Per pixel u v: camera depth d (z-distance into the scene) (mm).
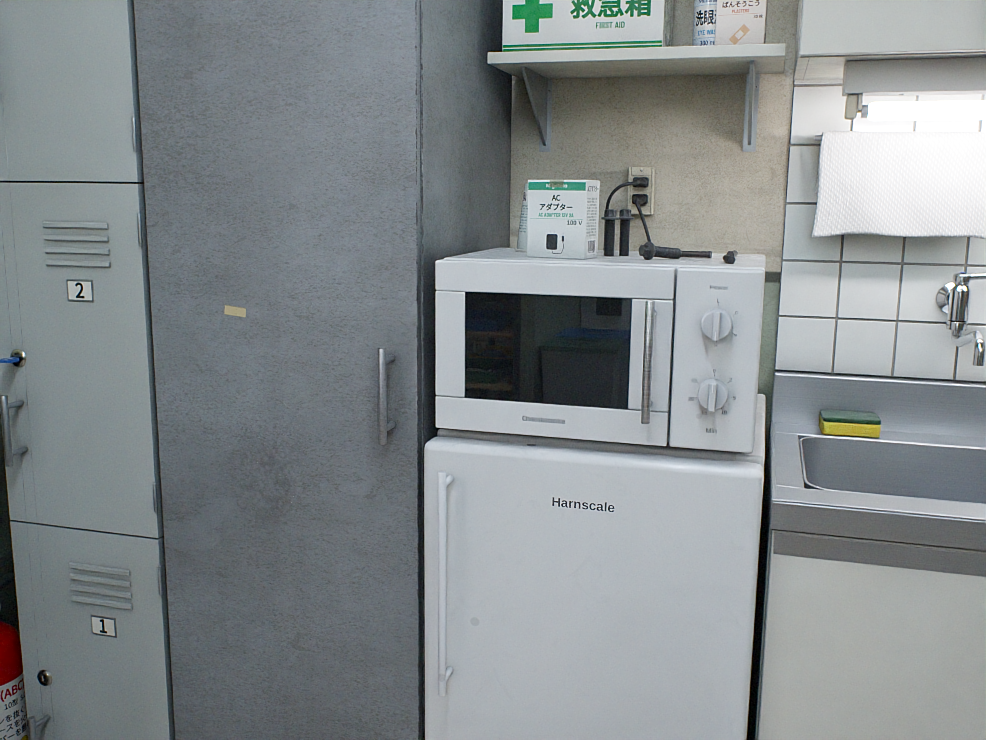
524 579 1364
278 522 1483
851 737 1307
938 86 1363
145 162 1437
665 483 1282
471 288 1327
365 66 1315
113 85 1429
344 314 1390
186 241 1441
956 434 1630
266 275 1414
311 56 1334
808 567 1283
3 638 1771
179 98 1402
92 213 1478
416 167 1321
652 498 1291
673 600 1308
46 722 1689
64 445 1572
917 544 1239
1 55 1474
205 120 1397
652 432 1291
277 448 1460
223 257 1428
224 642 1552
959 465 1561
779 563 1293
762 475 1254
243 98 1374
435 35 1353
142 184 1458
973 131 1563
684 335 1256
